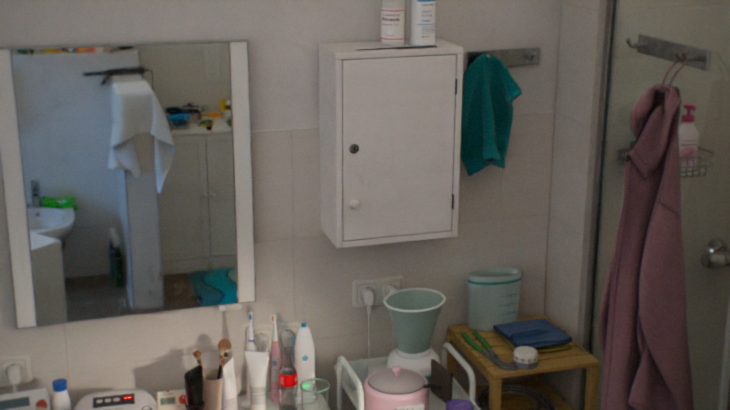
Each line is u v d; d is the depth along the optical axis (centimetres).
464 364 275.8
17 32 250.8
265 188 277.5
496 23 283.7
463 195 294.3
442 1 277.7
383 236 272.4
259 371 273.0
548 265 306.8
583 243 285.9
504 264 304.1
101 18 255.1
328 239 286.6
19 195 257.4
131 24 257.3
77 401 279.6
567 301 297.3
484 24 282.8
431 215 274.6
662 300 237.2
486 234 299.7
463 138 283.9
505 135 287.2
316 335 293.7
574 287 292.5
